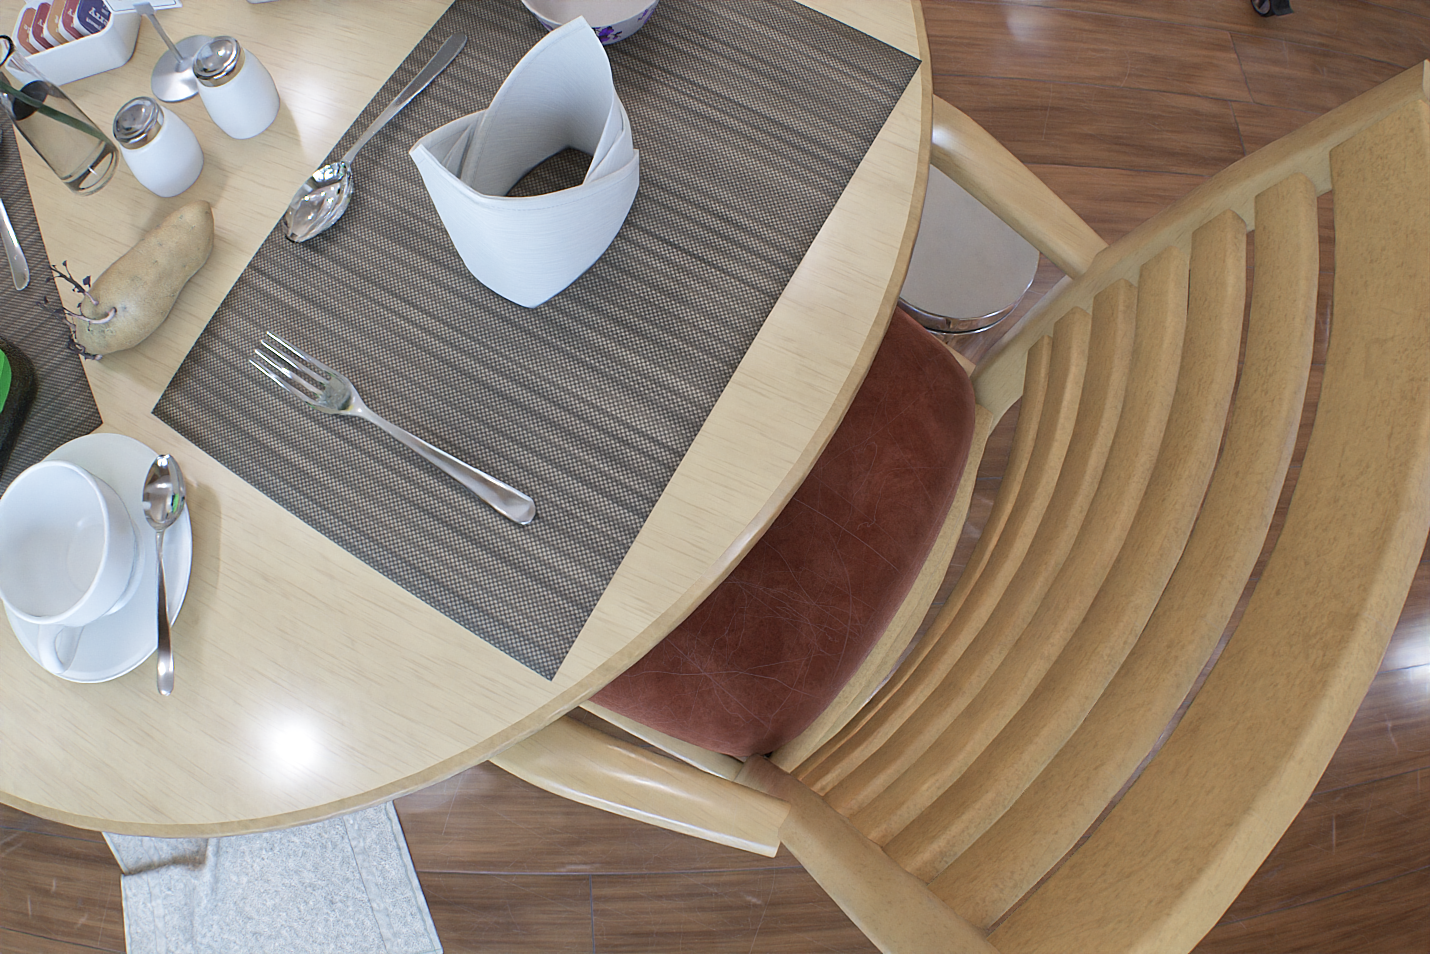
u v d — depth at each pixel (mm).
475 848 1180
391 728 520
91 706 517
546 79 523
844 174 602
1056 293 694
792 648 775
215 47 543
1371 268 381
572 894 1170
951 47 1469
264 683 524
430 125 607
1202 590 408
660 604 539
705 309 579
